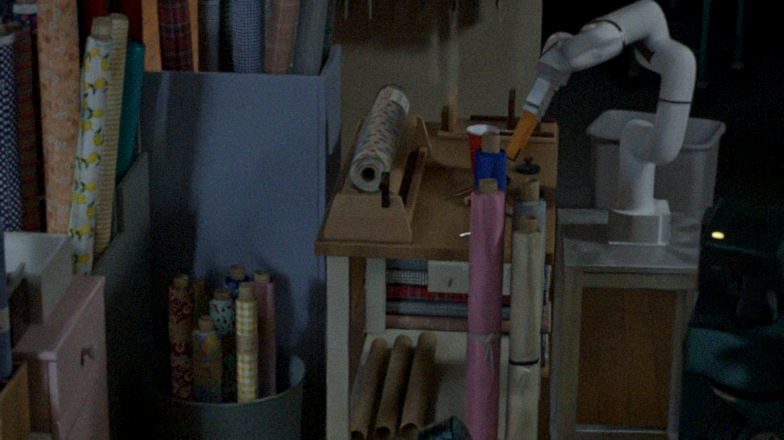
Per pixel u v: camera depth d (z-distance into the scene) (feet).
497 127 16.677
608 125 20.916
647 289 20.539
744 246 9.325
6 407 11.840
